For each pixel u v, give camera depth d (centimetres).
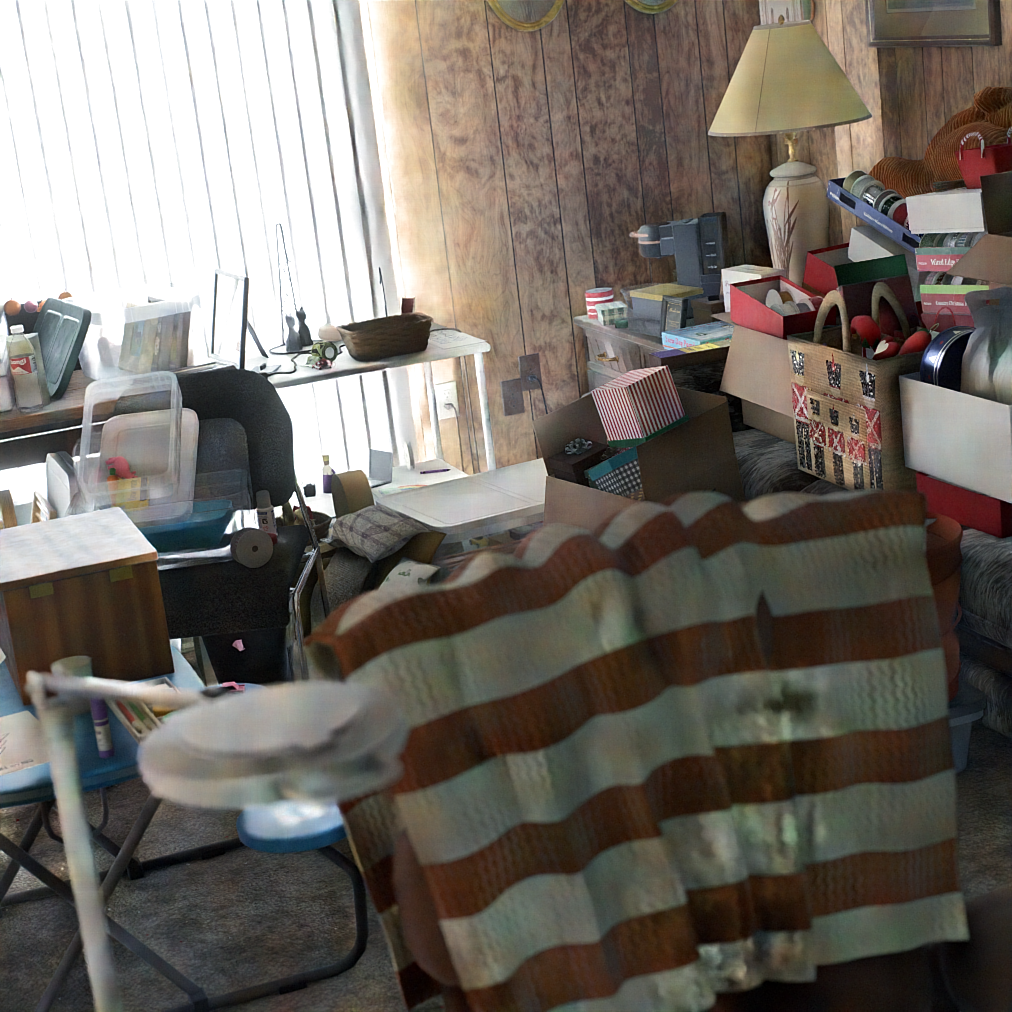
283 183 605.1
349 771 138.0
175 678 363.4
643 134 652.9
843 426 461.8
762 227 674.1
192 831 425.6
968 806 393.1
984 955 211.6
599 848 201.7
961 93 558.3
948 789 215.7
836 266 493.7
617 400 491.2
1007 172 449.7
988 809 390.7
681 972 200.4
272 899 388.9
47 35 574.5
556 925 200.3
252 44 595.0
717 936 202.2
